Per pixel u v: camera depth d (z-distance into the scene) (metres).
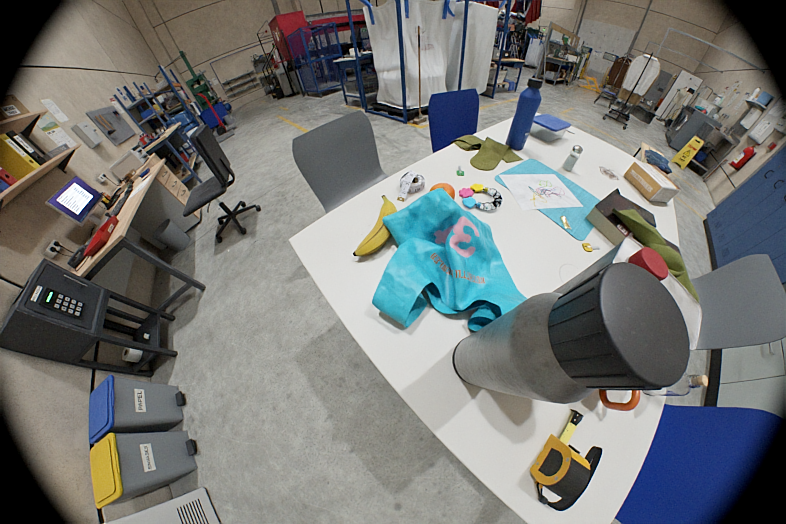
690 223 1.141
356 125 0.767
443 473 0.609
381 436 0.722
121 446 0.334
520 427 0.198
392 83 2.285
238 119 4.821
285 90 5.133
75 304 0.428
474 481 0.572
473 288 0.307
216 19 3.762
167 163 2.507
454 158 0.548
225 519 0.452
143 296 1.153
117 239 0.620
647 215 0.361
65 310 0.367
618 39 4.370
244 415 0.774
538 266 0.328
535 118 0.595
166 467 0.448
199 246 1.536
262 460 0.652
